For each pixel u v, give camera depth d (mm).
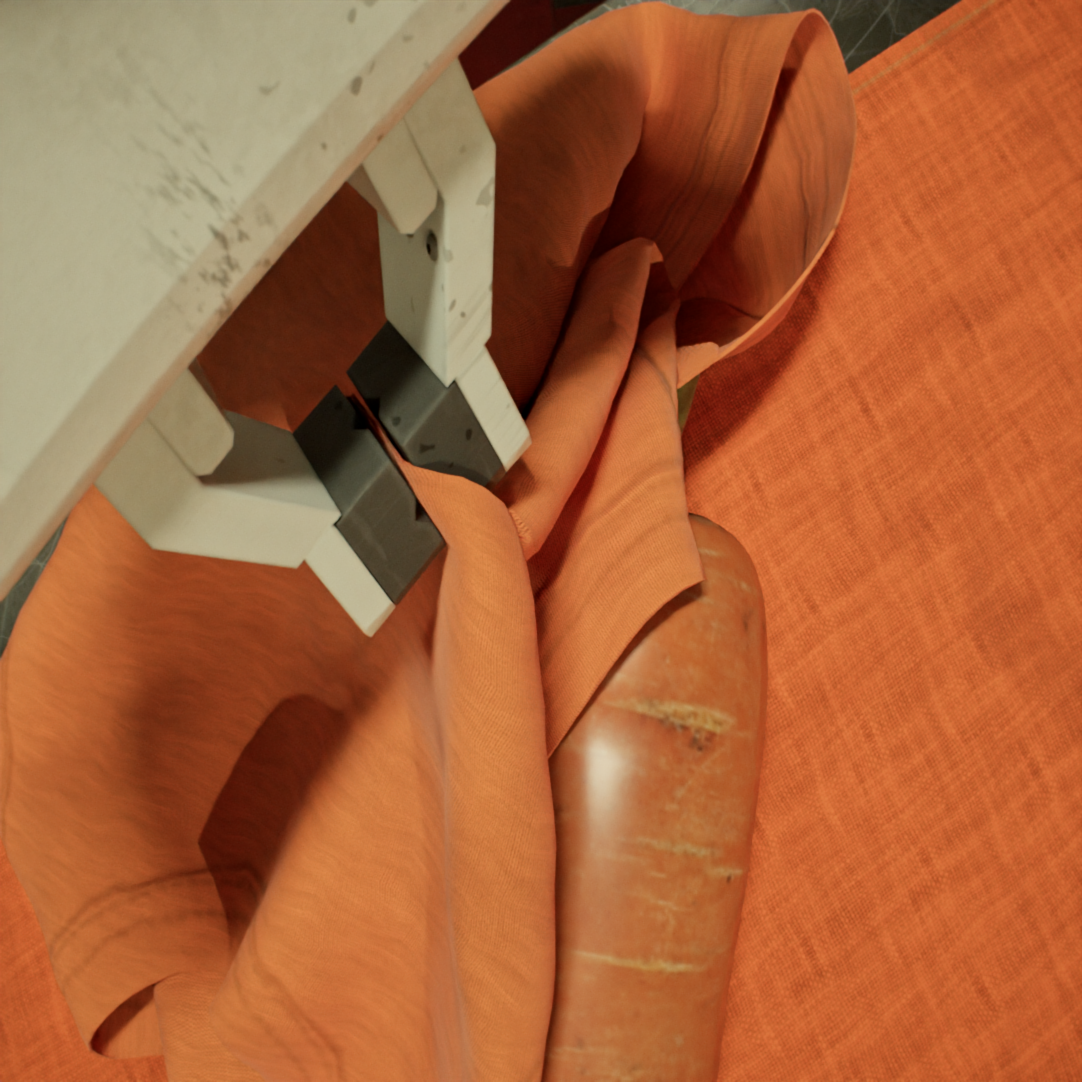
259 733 213
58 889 211
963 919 205
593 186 202
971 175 236
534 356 176
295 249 219
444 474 122
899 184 238
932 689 215
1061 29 241
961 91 240
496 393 124
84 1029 207
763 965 209
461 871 141
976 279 231
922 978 204
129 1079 219
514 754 134
